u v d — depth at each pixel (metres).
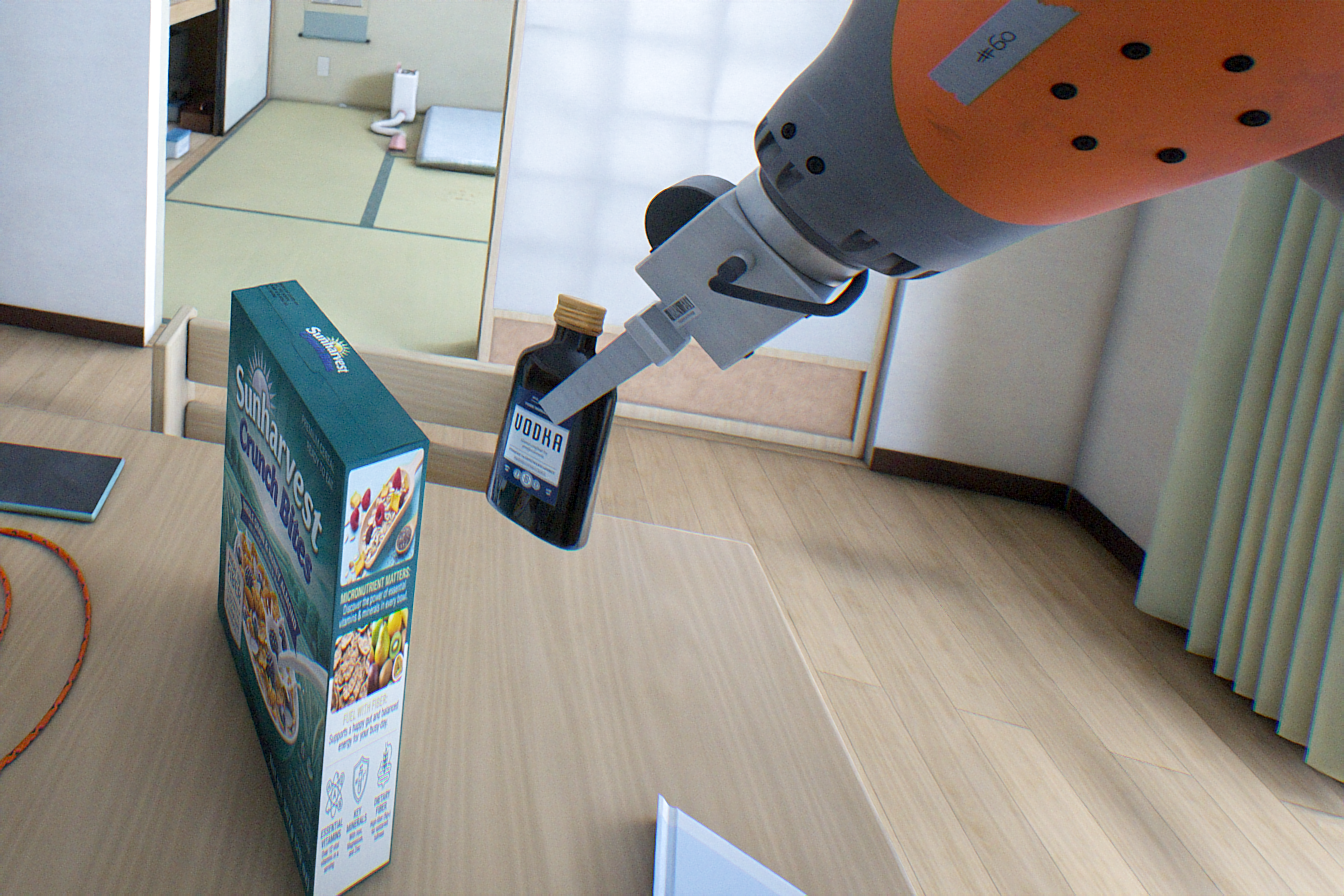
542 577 0.678
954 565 1.647
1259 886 1.171
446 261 2.892
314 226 3.132
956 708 1.354
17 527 0.694
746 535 1.670
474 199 3.550
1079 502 1.808
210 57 5.183
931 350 1.841
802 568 1.598
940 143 0.290
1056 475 1.840
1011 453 1.849
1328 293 1.288
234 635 0.584
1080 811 1.231
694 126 1.876
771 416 1.974
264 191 3.476
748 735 0.565
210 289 2.564
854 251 0.325
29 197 2.202
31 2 2.100
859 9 0.332
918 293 1.824
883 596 1.553
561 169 1.950
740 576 0.696
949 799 1.220
